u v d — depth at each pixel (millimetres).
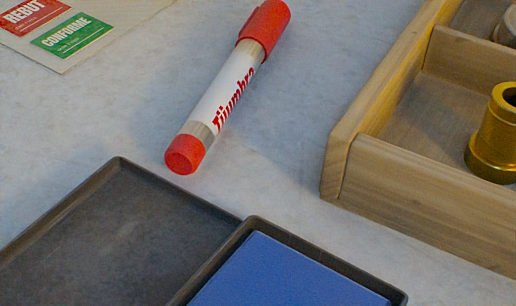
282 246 312
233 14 461
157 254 318
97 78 406
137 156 364
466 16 470
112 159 349
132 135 375
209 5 467
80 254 315
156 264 314
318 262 313
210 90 380
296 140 381
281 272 302
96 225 327
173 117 387
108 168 348
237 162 367
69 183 348
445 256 333
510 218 306
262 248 310
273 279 299
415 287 319
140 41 434
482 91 412
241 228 315
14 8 444
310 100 406
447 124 392
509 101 357
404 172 318
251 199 349
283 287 296
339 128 328
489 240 318
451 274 326
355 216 346
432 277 324
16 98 389
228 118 390
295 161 370
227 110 377
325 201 352
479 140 360
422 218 328
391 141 379
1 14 438
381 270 324
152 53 426
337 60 435
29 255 312
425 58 417
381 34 458
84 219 329
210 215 335
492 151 354
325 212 347
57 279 305
